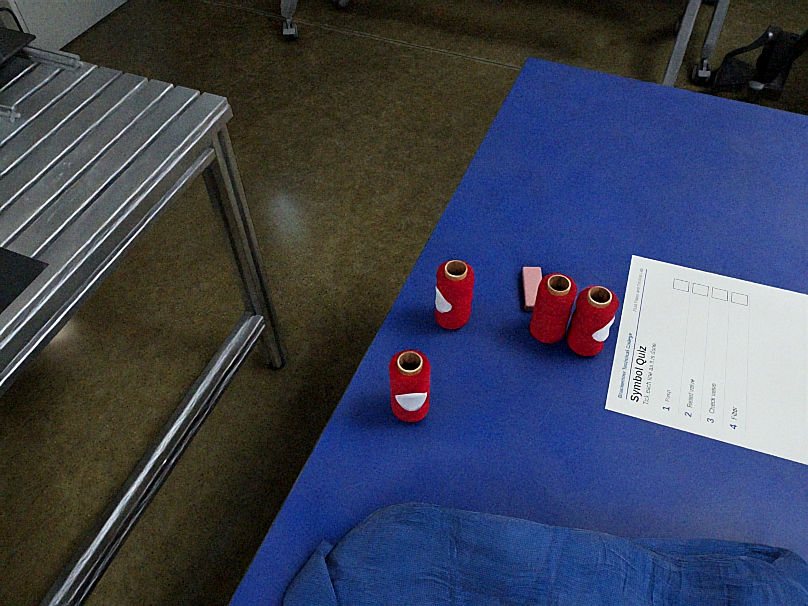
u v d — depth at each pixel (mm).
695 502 604
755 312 735
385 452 638
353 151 2081
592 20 2539
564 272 775
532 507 603
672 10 2576
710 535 585
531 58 1049
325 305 1705
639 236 809
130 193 910
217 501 1389
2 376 803
